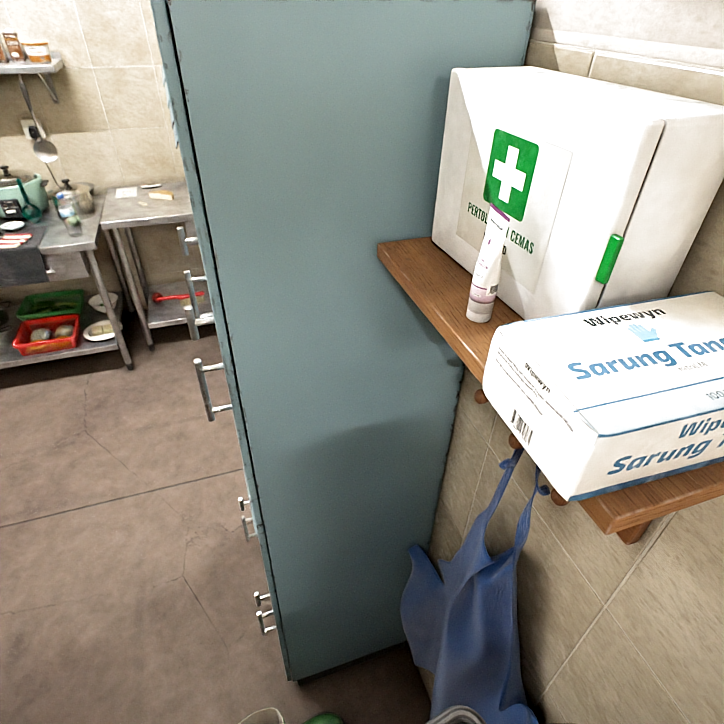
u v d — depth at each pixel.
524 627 0.856
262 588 1.814
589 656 0.689
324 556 1.116
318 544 1.077
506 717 0.937
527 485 0.761
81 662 1.607
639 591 0.571
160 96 2.643
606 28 0.479
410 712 1.511
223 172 0.549
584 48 0.504
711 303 0.394
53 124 2.563
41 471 2.231
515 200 0.460
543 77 0.468
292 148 0.557
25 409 2.552
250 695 1.540
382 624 1.458
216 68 0.488
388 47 0.527
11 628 1.688
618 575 0.601
